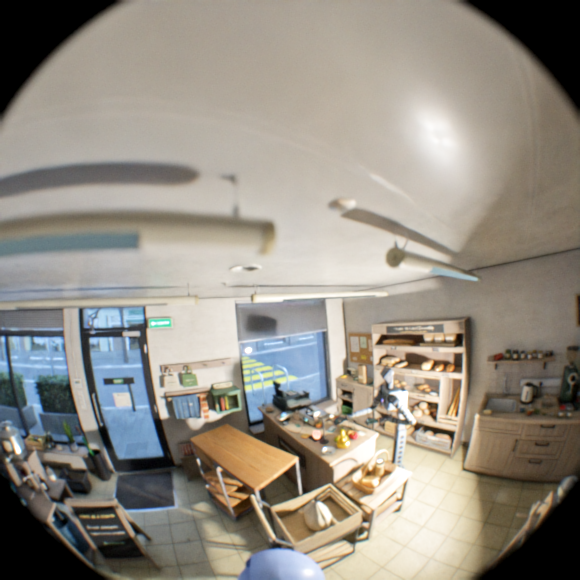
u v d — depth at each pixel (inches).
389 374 71.24
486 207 20.30
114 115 6.43
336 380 149.40
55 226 7.36
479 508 29.76
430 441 82.03
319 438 71.21
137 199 15.81
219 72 6.26
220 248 14.59
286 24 3.94
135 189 14.26
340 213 23.14
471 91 5.56
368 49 5.06
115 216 9.88
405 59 5.15
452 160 12.91
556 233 23.33
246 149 12.87
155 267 40.02
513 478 32.00
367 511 44.10
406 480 49.83
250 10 2.99
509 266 63.62
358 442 64.33
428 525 34.73
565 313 37.82
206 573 22.03
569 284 35.97
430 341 94.14
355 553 32.26
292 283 85.00
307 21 3.78
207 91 7.32
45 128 3.88
